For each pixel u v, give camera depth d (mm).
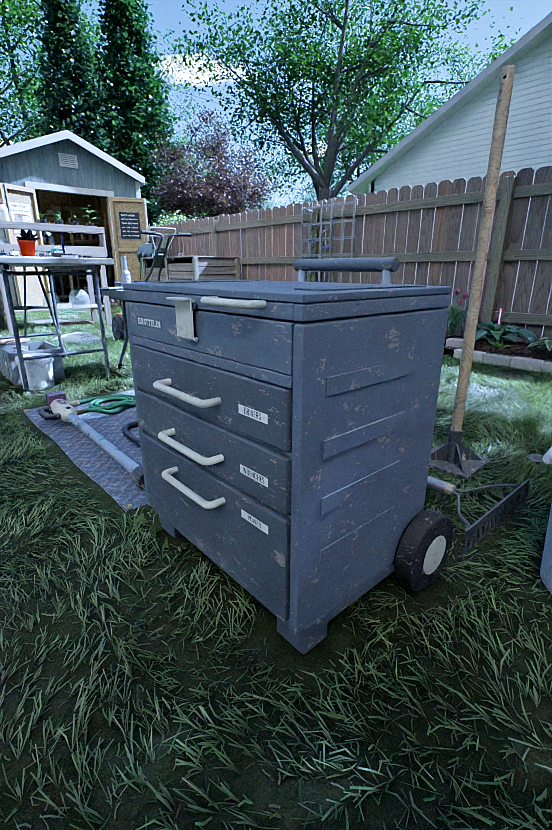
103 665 772
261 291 619
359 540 794
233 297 671
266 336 628
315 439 644
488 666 772
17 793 579
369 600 917
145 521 1175
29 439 1796
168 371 877
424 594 942
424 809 567
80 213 9533
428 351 805
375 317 675
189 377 817
